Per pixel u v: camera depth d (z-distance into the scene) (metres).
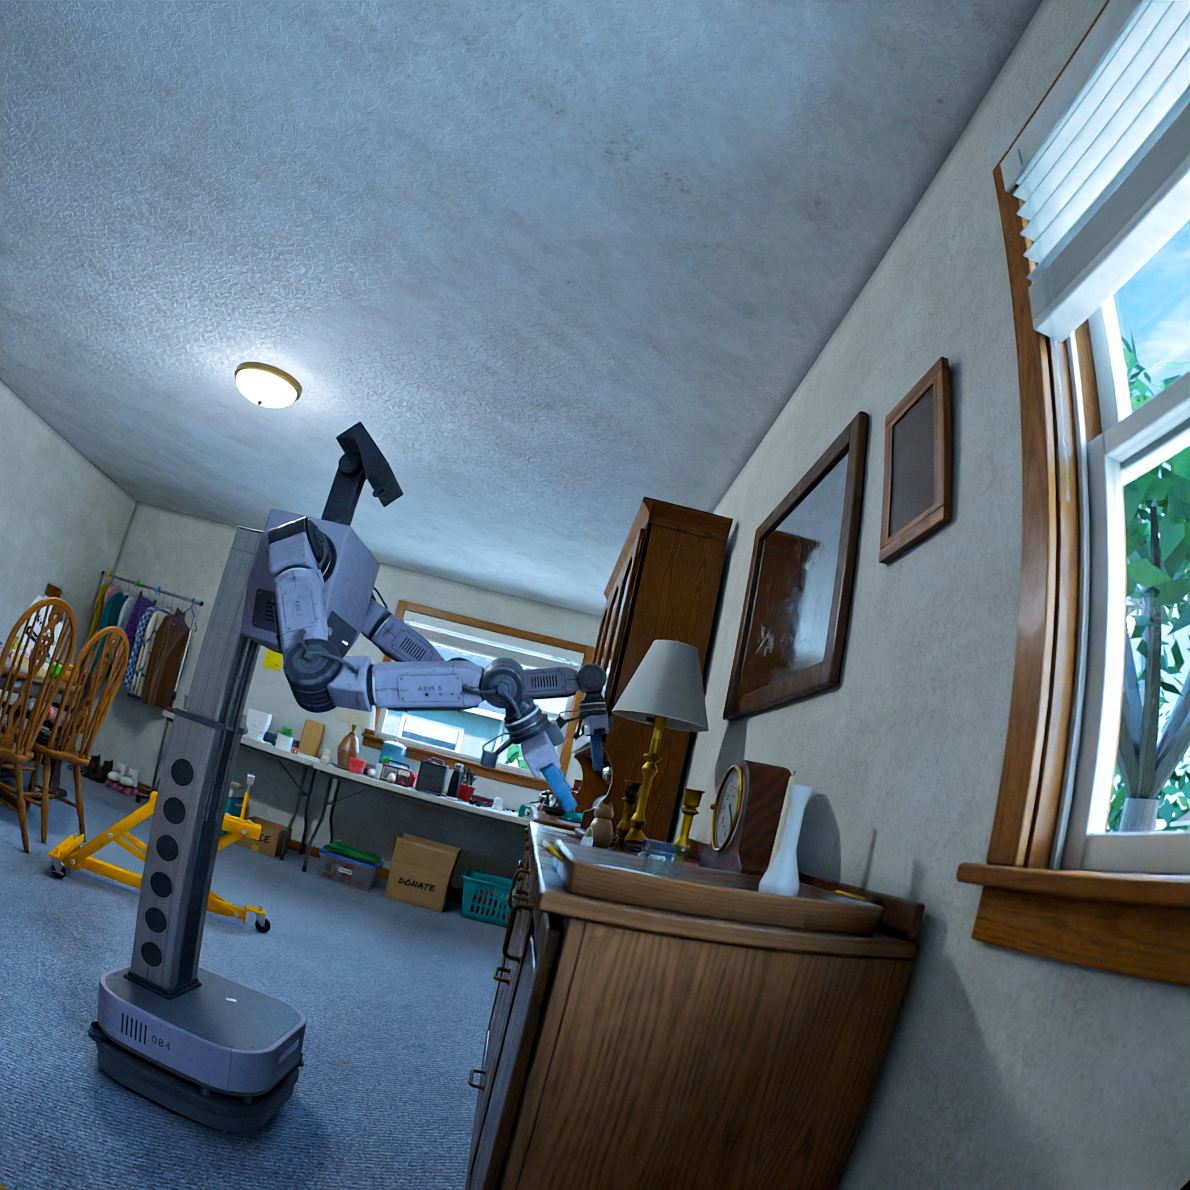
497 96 1.439
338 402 3.193
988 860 0.751
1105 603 0.732
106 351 3.046
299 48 1.320
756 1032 0.794
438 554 5.242
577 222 1.828
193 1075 1.156
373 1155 1.314
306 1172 1.137
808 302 1.918
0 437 3.786
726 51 1.201
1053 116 0.768
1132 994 0.449
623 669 2.723
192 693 1.521
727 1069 0.779
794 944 0.816
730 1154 0.746
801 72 1.202
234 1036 1.269
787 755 1.647
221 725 1.517
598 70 1.321
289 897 3.739
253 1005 1.489
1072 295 0.760
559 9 1.173
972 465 1.067
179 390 3.368
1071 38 0.747
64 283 2.451
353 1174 1.195
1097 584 0.755
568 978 0.799
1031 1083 0.522
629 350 2.371
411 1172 1.282
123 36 1.222
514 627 5.850
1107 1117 0.395
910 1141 0.665
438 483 3.910
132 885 2.676
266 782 5.397
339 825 5.370
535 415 2.954
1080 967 0.537
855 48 1.102
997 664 0.884
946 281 1.257
